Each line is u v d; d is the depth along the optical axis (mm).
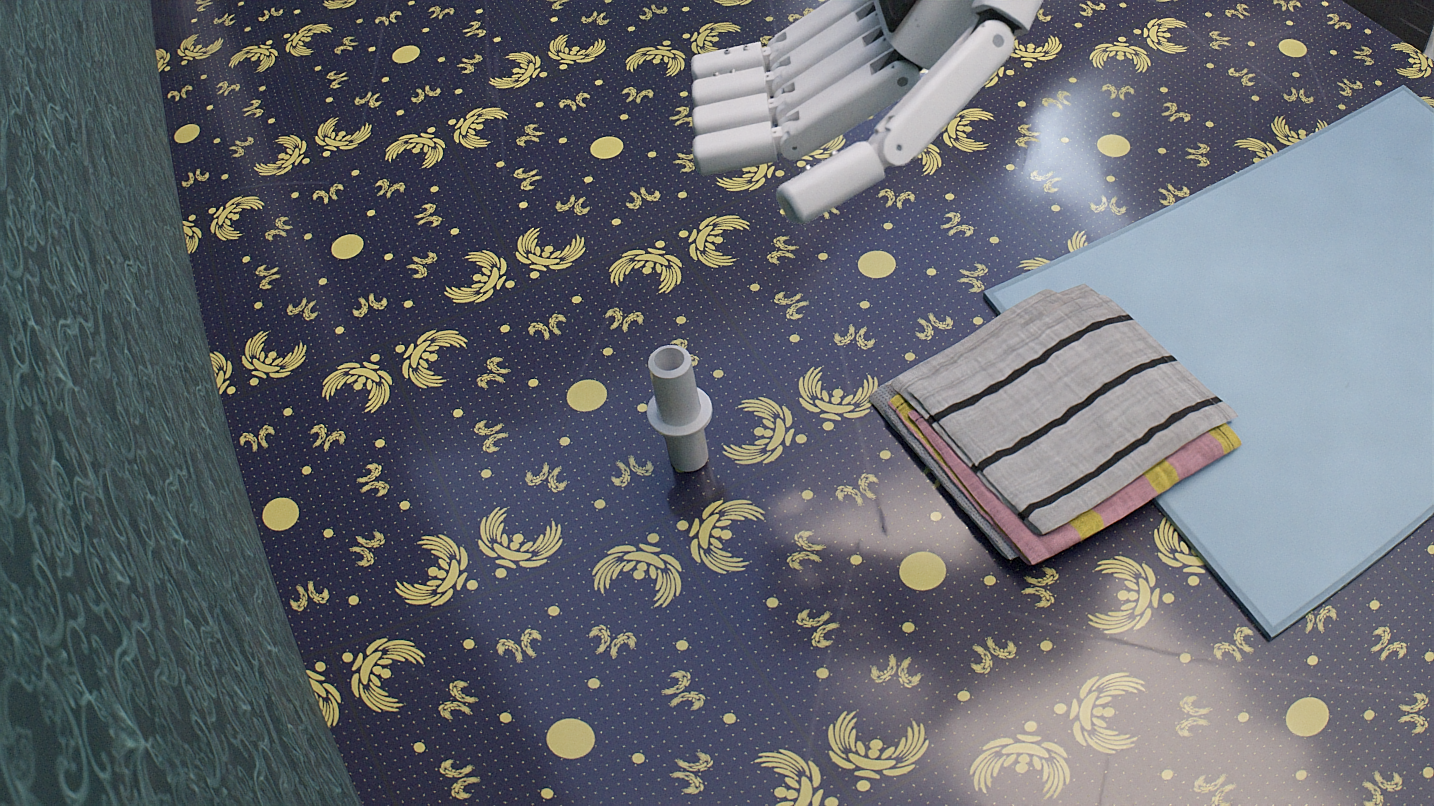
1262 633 438
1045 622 461
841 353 600
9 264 289
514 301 639
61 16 502
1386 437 511
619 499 530
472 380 592
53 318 316
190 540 366
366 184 723
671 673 451
